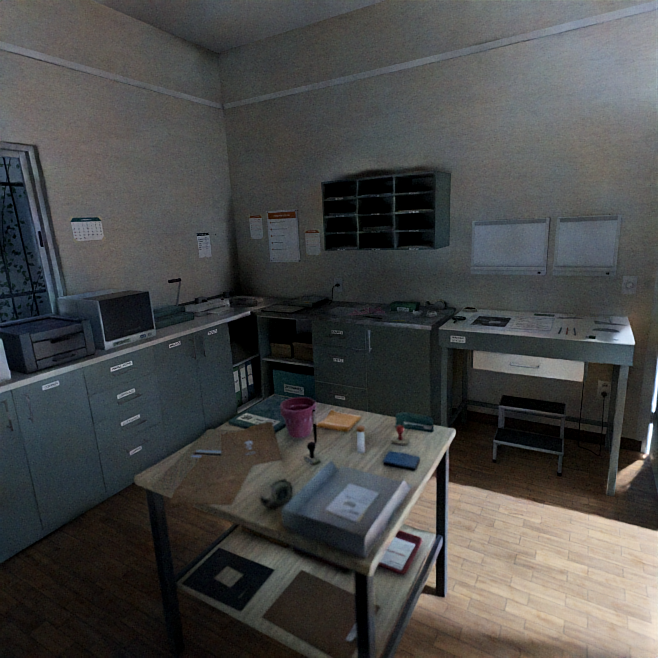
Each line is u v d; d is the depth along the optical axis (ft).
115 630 6.003
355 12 10.523
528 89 9.149
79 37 9.421
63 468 7.866
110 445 8.611
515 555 6.922
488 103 9.564
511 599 6.159
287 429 5.803
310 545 3.856
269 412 6.399
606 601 6.082
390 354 9.974
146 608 6.309
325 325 10.677
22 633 6.057
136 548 7.478
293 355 11.942
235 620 6.039
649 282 8.884
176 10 10.155
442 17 9.636
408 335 9.645
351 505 4.293
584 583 6.375
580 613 5.919
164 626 6.014
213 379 10.869
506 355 8.516
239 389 12.101
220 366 11.043
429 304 10.993
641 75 8.244
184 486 4.771
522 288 10.069
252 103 12.498
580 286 9.490
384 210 11.221
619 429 7.899
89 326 8.145
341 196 10.553
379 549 3.748
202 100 12.286
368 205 10.842
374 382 10.357
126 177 10.553
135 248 10.899
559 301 9.756
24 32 8.557
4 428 7.017
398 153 10.767
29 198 9.048
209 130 12.659
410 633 5.730
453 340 8.919
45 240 9.299
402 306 10.703
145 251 11.147
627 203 8.767
